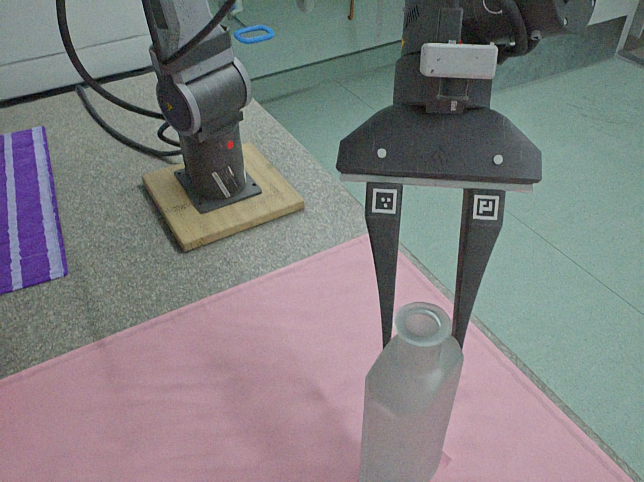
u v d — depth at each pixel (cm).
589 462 44.4
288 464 44.7
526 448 45.3
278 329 54.7
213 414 48.0
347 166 37.0
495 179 36.2
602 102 270.6
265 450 45.6
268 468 44.5
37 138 81.2
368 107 271.0
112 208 69.3
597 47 291.5
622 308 175.5
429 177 37.9
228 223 64.7
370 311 56.2
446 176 36.5
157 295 58.4
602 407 150.3
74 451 45.8
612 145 243.0
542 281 184.5
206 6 56.8
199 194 67.5
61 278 60.5
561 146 243.1
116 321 55.9
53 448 46.0
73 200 70.6
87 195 71.3
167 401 49.1
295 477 43.9
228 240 64.5
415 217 209.7
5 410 48.7
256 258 62.3
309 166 75.2
